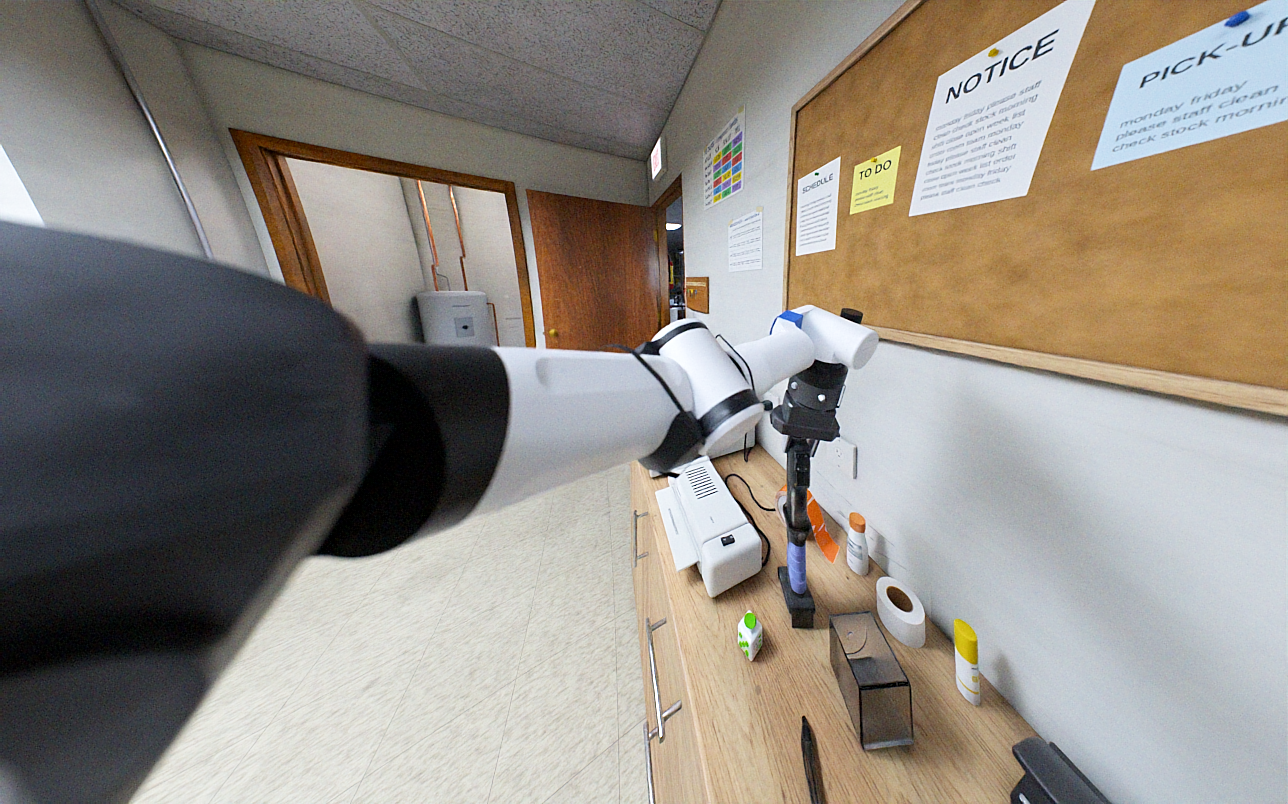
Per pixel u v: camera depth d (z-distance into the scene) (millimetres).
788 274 903
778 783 460
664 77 1625
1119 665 447
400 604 1477
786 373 381
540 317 2491
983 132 484
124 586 75
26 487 71
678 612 624
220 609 88
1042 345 440
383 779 1059
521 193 2344
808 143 806
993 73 478
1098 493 430
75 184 1446
